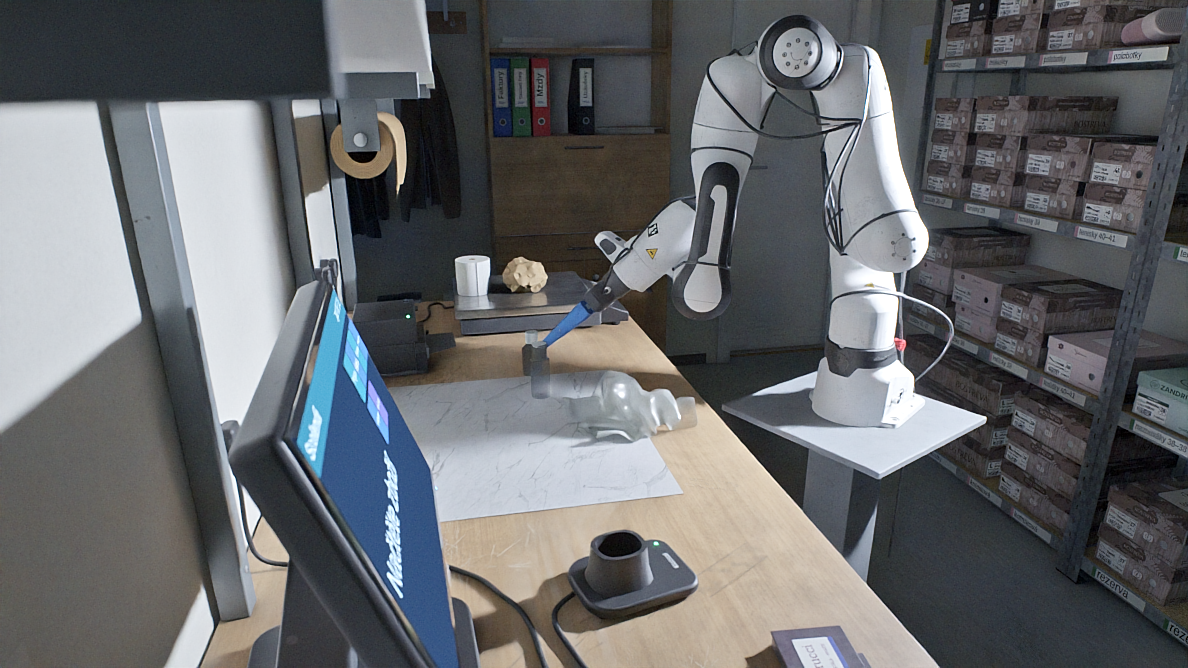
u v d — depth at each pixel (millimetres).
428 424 1195
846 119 1116
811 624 737
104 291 563
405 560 491
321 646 568
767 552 855
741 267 3897
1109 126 2254
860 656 673
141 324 627
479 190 3353
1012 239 2585
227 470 717
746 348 4065
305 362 477
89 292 539
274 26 104
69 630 474
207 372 681
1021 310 2262
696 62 3362
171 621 639
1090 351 2022
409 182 3157
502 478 1024
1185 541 1780
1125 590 1940
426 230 3363
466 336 1635
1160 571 1851
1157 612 1850
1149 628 1921
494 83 2969
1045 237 2609
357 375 606
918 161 2671
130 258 614
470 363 1469
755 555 849
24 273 456
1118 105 2277
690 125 3453
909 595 2071
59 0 98
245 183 996
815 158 3780
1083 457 2047
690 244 1261
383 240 3338
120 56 102
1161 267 2180
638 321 3423
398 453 636
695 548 864
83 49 100
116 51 101
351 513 417
